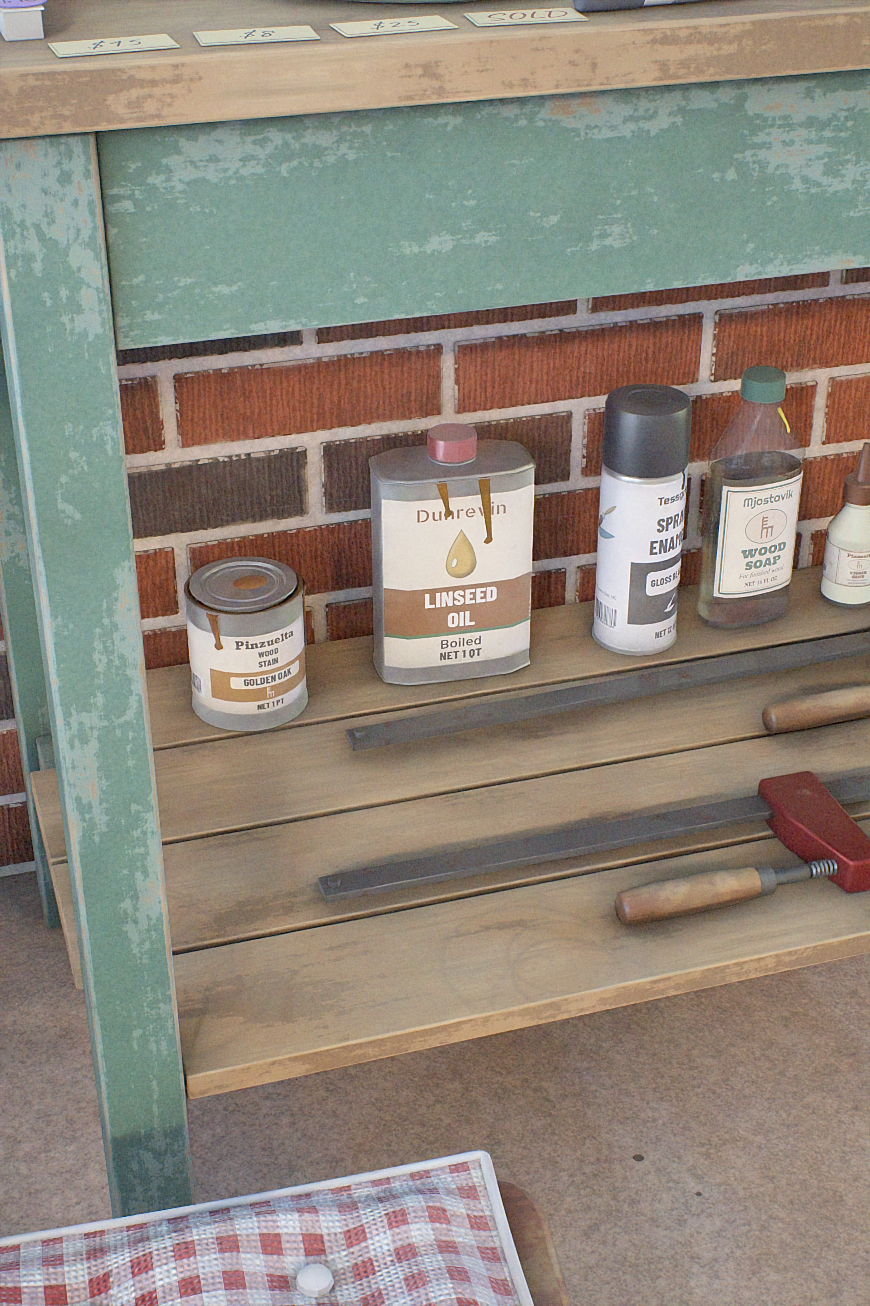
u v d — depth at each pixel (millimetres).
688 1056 1347
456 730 1326
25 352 807
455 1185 915
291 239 826
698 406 1504
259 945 1143
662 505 1378
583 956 1134
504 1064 1340
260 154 803
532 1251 908
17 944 1455
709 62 824
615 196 863
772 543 1444
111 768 924
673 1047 1355
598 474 1507
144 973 994
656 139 855
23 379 812
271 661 1326
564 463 1492
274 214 818
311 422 1407
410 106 813
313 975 1119
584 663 1432
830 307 1495
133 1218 897
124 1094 1032
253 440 1404
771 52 830
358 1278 860
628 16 818
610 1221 1214
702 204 878
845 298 1496
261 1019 1086
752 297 1473
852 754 1324
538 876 1203
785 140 875
